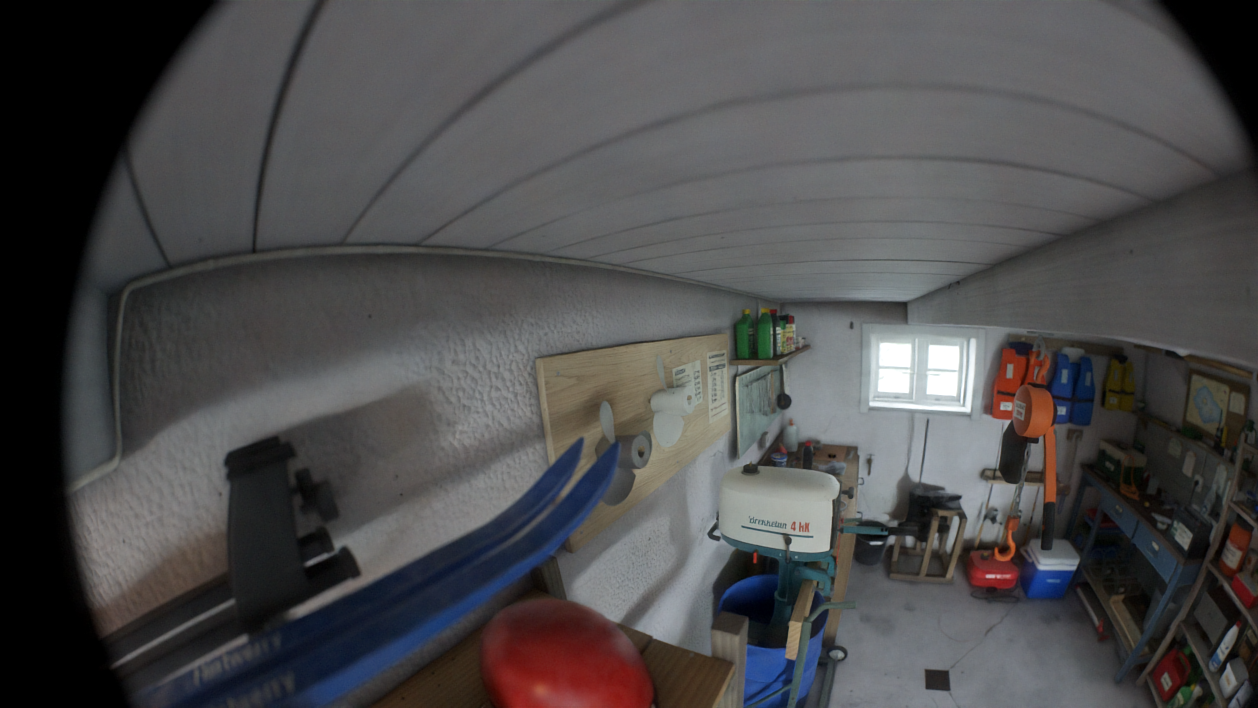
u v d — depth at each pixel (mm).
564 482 427
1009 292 584
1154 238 139
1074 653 1125
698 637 1550
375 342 390
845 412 2592
